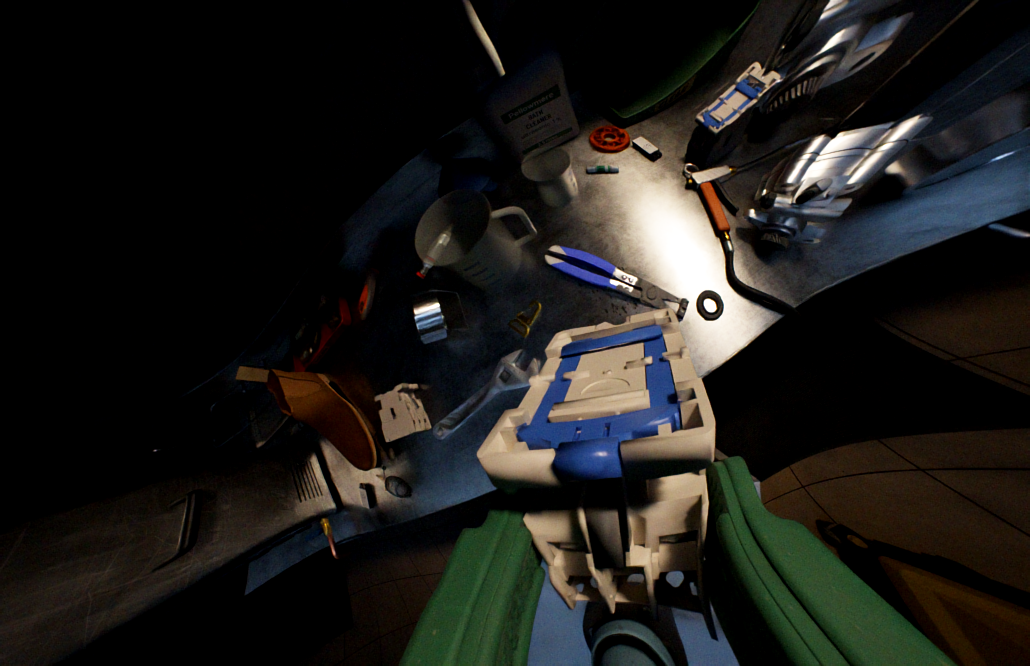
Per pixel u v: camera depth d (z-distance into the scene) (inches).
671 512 2.41
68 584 13.89
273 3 12.02
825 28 12.55
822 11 12.37
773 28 15.53
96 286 17.01
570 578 3.27
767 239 13.10
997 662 29.94
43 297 17.28
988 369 35.33
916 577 31.21
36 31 12.18
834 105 14.13
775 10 15.64
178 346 21.67
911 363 36.25
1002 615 30.33
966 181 12.60
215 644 75.58
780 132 14.62
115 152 13.98
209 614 78.56
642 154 17.23
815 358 38.96
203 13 11.99
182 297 18.32
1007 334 35.41
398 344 21.23
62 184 14.66
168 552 14.91
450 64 13.82
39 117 13.35
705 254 15.64
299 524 18.41
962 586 31.33
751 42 15.76
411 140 18.06
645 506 2.48
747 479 2.41
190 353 23.88
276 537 17.21
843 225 13.25
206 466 16.53
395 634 58.65
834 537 35.01
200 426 34.78
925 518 35.18
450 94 16.07
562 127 17.15
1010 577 34.22
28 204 15.13
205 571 15.23
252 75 12.83
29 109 13.23
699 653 14.92
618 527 2.44
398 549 60.28
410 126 16.84
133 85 12.82
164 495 15.42
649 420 2.11
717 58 15.56
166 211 15.20
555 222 18.57
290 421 26.08
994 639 29.45
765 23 15.69
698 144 14.54
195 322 20.13
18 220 15.55
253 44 12.41
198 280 17.64
